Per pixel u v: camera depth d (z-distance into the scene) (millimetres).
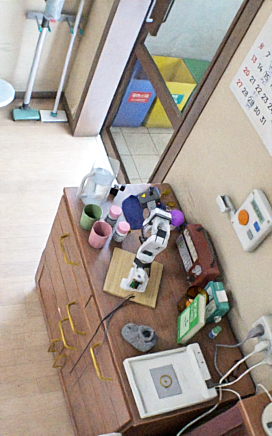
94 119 3010
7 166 2774
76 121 3019
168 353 1541
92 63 2726
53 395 2093
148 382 1466
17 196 2672
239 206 1639
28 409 2018
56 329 2063
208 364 1587
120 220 1829
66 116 3177
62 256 1881
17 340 2192
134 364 1488
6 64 2887
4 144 2865
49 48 2890
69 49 2760
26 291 2355
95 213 1757
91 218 1688
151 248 1548
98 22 2633
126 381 1463
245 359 1651
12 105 3082
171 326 1630
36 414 2016
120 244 1764
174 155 1986
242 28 1526
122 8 2380
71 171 2907
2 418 1957
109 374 1526
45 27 2563
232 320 1711
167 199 1970
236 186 1646
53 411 2049
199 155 1836
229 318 1727
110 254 1725
